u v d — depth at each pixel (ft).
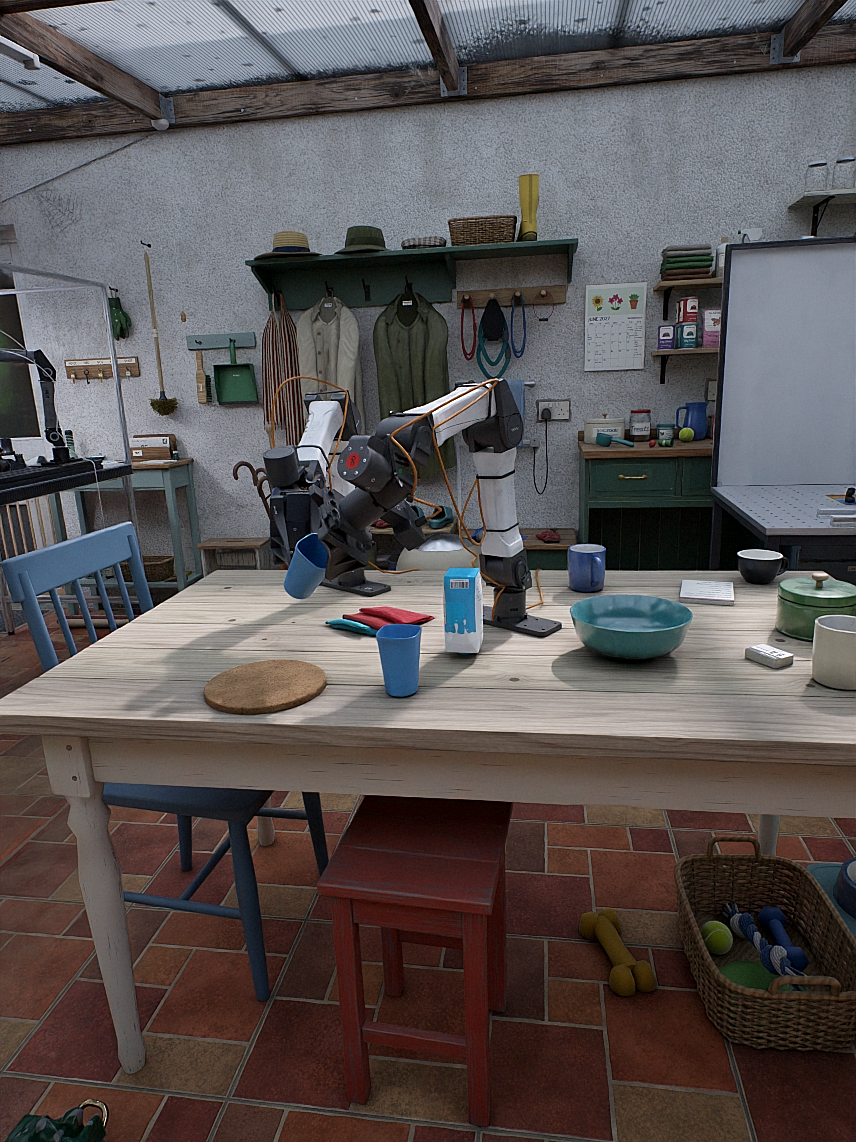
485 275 11.537
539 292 11.306
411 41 9.779
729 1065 4.371
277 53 9.961
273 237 11.858
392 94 10.924
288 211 11.719
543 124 10.870
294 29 9.204
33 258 12.528
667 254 10.484
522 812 6.981
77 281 10.299
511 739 3.271
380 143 11.262
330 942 5.455
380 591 5.437
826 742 3.065
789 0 9.082
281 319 11.959
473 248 10.633
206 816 4.630
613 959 5.065
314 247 11.805
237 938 5.531
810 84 10.257
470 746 3.310
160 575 13.017
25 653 11.800
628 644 3.777
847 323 9.050
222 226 11.930
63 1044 4.689
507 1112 4.145
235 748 3.745
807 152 10.474
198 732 3.503
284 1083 4.369
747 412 9.481
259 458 12.870
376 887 3.767
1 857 6.612
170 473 12.319
